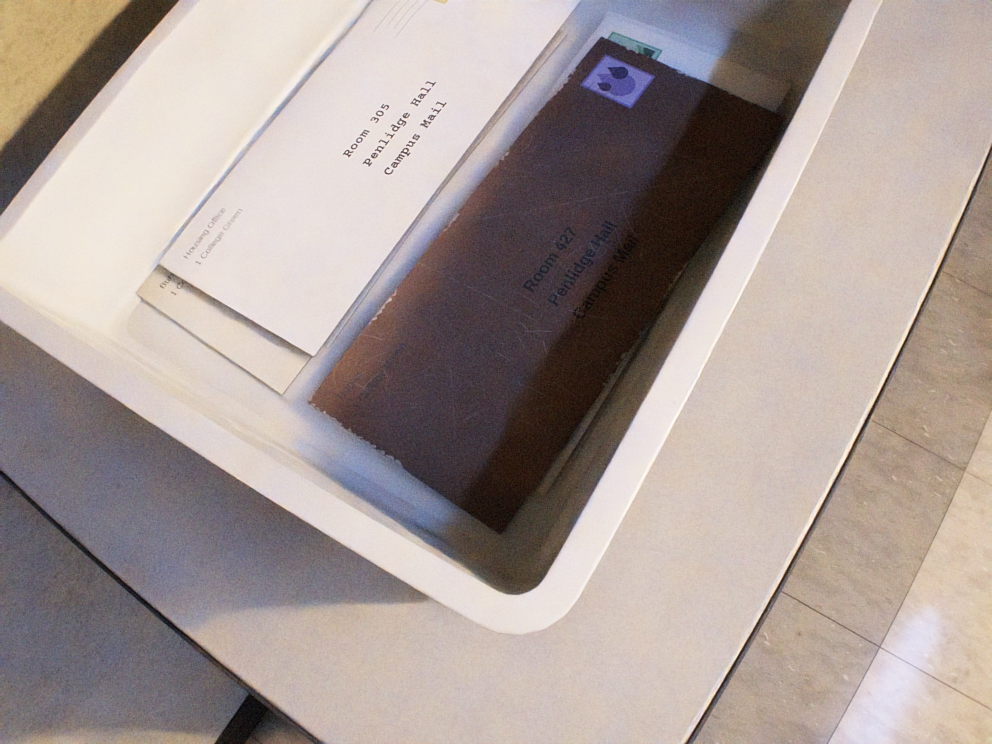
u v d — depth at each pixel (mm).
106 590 732
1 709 666
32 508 599
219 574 362
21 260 356
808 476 341
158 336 407
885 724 1092
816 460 343
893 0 428
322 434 374
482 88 427
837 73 313
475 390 365
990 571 1145
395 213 405
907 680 1109
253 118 442
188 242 418
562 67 432
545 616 254
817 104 308
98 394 406
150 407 301
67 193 364
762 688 1140
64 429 401
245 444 290
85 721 799
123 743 891
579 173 399
